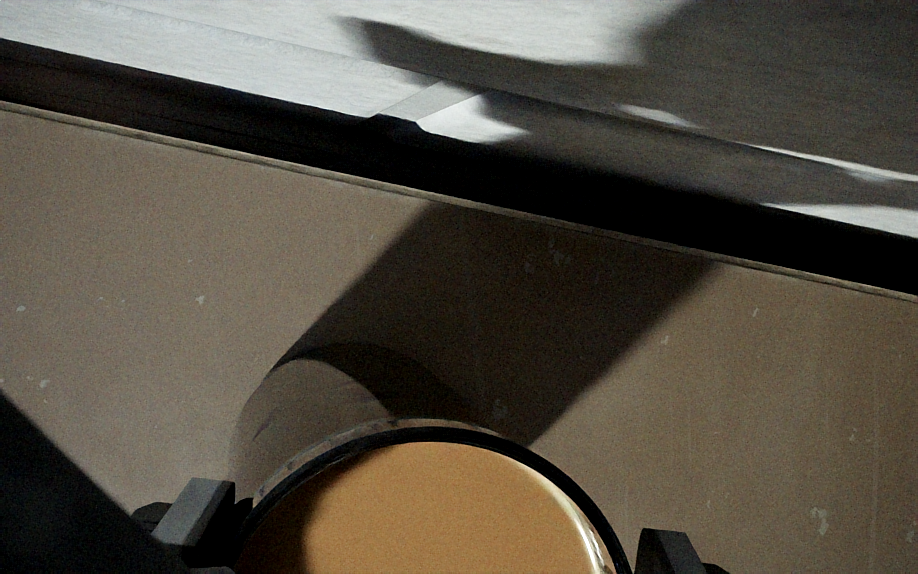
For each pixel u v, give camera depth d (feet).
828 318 1.209
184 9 0.716
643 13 0.471
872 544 1.228
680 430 1.195
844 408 1.216
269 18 0.683
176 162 1.118
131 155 1.112
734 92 0.612
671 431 1.194
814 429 1.213
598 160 1.128
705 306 1.191
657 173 1.138
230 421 1.137
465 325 1.161
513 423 1.173
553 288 1.171
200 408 1.133
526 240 1.165
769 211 1.324
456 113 1.001
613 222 2.566
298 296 1.139
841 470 1.219
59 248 1.109
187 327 1.128
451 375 1.162
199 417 1.133
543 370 1.174
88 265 1.113
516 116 0.901
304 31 0.706
